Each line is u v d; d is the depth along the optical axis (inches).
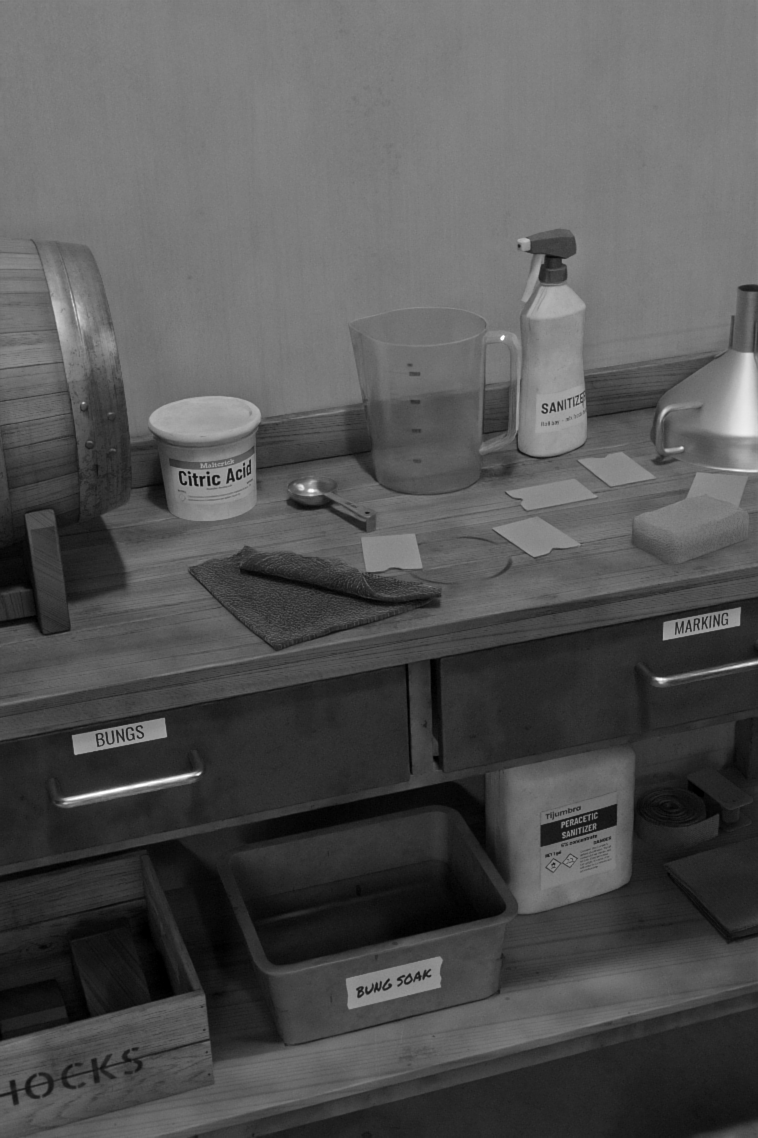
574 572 69.84
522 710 69.59
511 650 68.21
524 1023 79.03
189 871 91.13
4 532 65.66
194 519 76.16
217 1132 74.81
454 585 69.22
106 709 63.42
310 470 80.92
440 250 80.89
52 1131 74.06
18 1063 72.17
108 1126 74.19
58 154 73.71
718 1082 91.57
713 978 81.33
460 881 84.86
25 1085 72.75
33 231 74.74
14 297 63.13
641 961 82.68
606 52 79.35
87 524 76.29
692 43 80.46
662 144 82.12
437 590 67.26
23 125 72.77
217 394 80.46
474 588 68.90
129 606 68.74
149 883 82.06
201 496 75.48
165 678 63.64
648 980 81.39
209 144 75.51
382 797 92.98
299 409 82.05
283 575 69.47
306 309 80.07
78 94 72.94
